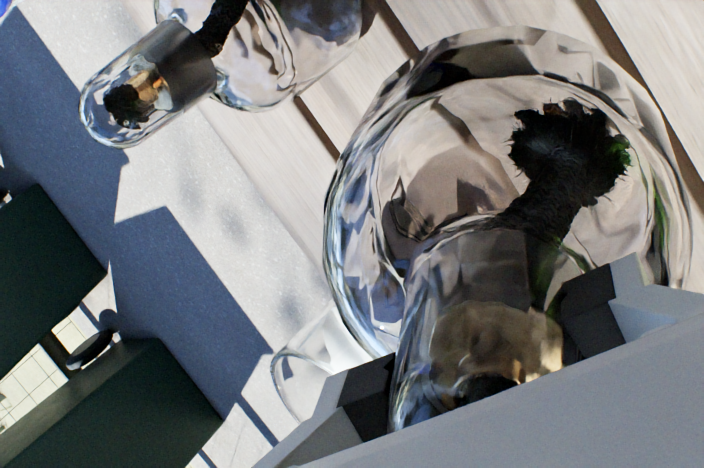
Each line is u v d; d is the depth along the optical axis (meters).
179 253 2.618
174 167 2.319
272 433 3.024
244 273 2.428
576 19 0.336
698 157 0.338
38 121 2.708
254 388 2.880
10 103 2.767
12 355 2.880
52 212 3.026
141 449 3.065
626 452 0.101
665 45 0.318
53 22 2.268
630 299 0.150
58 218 3.034
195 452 3.175
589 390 0.115
